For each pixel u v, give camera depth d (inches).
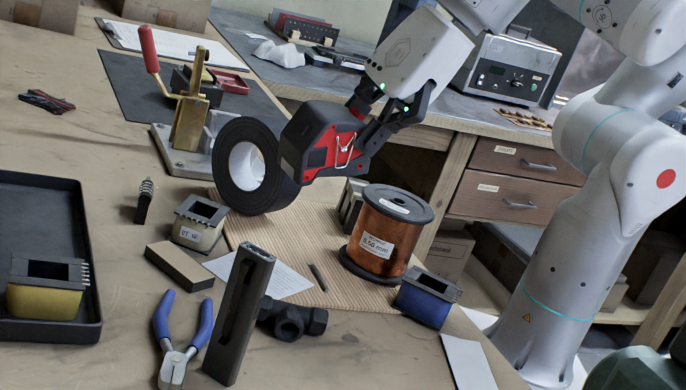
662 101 41.49
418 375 31.44
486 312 100.72
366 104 35.28
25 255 27.25
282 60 72.71
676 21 30.08
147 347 27.53
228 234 37.22
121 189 38.44
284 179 37.40
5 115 42.27
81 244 32.07
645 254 119.69
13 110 43.25
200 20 74.19
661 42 30.68
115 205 36.68
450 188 82.76
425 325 35.48
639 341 113.88
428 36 31.75
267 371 28.47
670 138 38.28
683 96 41.29
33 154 38.93
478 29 32.10
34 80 48.67
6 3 57.83
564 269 42.57
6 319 24.96
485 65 86.30
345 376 29.75
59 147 40.67
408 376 31.14
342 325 33.16
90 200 36.35
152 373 26.31
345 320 33.62
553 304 43.34
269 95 62.55
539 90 91.00
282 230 39.54
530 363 44.66
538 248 44.51
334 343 31.63
